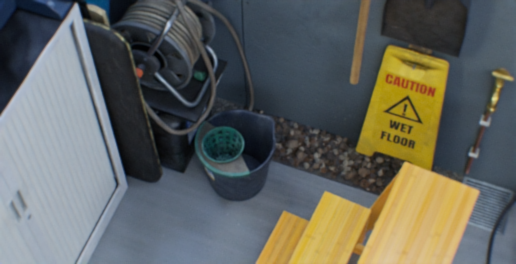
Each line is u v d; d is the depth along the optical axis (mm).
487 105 2767
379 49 2930
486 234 3200
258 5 2984
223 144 3187
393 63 2859
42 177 2609
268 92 3394
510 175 3227
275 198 3301
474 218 3234
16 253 2591
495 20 2607
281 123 3477
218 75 3144
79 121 2750
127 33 2879
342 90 3199
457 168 3323
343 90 3197
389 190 2681
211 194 3314
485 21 2627
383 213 2472
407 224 2451
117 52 2582
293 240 3009
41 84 2419
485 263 3135
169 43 2804
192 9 2946
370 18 2820
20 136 2394
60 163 2708
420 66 2847
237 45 3185
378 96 3024
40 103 2449
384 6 2633
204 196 3310
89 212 3068
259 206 3283
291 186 3328
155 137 3207
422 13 2639
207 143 3133
